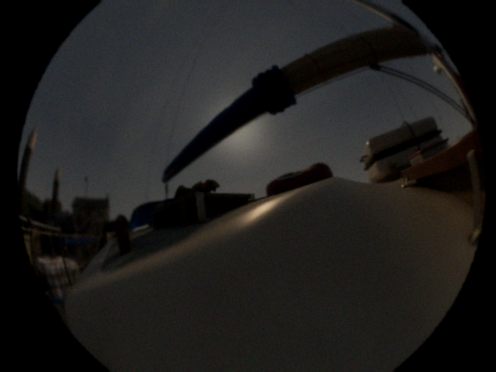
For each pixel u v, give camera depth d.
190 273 0.095
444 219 0.066
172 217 0.551
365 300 0.061
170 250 0.134
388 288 0.060
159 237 0.253
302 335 0.052
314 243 0.130
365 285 0.074
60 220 1.247
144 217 0.880
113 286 0.061
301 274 0.099
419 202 0.148
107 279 0.070
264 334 0.057
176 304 0.070
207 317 0.066
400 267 0.071
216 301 0.078
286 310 0.072
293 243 0.131
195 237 0.164
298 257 0.116
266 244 0.130
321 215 0.175
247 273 0.101
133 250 0.185
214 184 0.411
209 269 0.101
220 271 0.101
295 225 0.156
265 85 0.787
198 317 0.065
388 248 0.100
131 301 0.058
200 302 0.075
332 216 0.172
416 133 0.395
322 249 0.122
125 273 0.084
